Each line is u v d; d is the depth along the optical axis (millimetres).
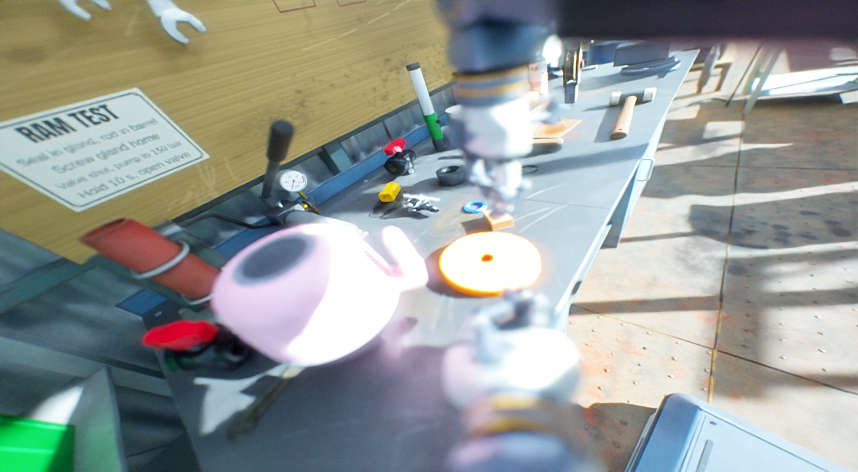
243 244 705
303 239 307
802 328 924
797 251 1140
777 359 875
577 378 169
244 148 636
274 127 338
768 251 1173
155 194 546
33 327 537
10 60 394
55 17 411
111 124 479
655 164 1883
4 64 392
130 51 472
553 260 425
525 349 184
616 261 1331
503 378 166
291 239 314
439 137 902
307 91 702
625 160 598
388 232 286
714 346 947
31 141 425
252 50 595
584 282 1284
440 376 327
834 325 908
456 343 231
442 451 269
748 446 591
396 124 1058
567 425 135
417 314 410
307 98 707
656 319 1068
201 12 522
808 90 1874
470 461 125
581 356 1031
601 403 901
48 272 502
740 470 567
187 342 353
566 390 164
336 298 262
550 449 115
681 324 1031
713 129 2050
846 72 1789
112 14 448
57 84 428
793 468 552
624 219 1243
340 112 783
